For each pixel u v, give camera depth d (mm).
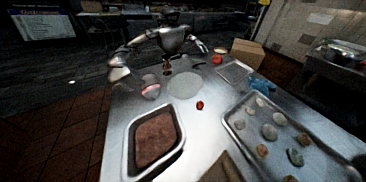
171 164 306
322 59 951
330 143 398
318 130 437
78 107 976
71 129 827
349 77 847
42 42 1885
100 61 1592
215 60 762
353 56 914
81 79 1262
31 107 936
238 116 453
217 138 375
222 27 3852
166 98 494
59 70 1349
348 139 418
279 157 346
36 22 1655
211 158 327
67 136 788
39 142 743
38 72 1286
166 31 745
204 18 3060
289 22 2125
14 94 1020
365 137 1011
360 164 352
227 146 357
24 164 650
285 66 2033
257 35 2548
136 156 295
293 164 334
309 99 1132
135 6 2236
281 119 430
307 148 376
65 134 797
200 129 394
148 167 266
